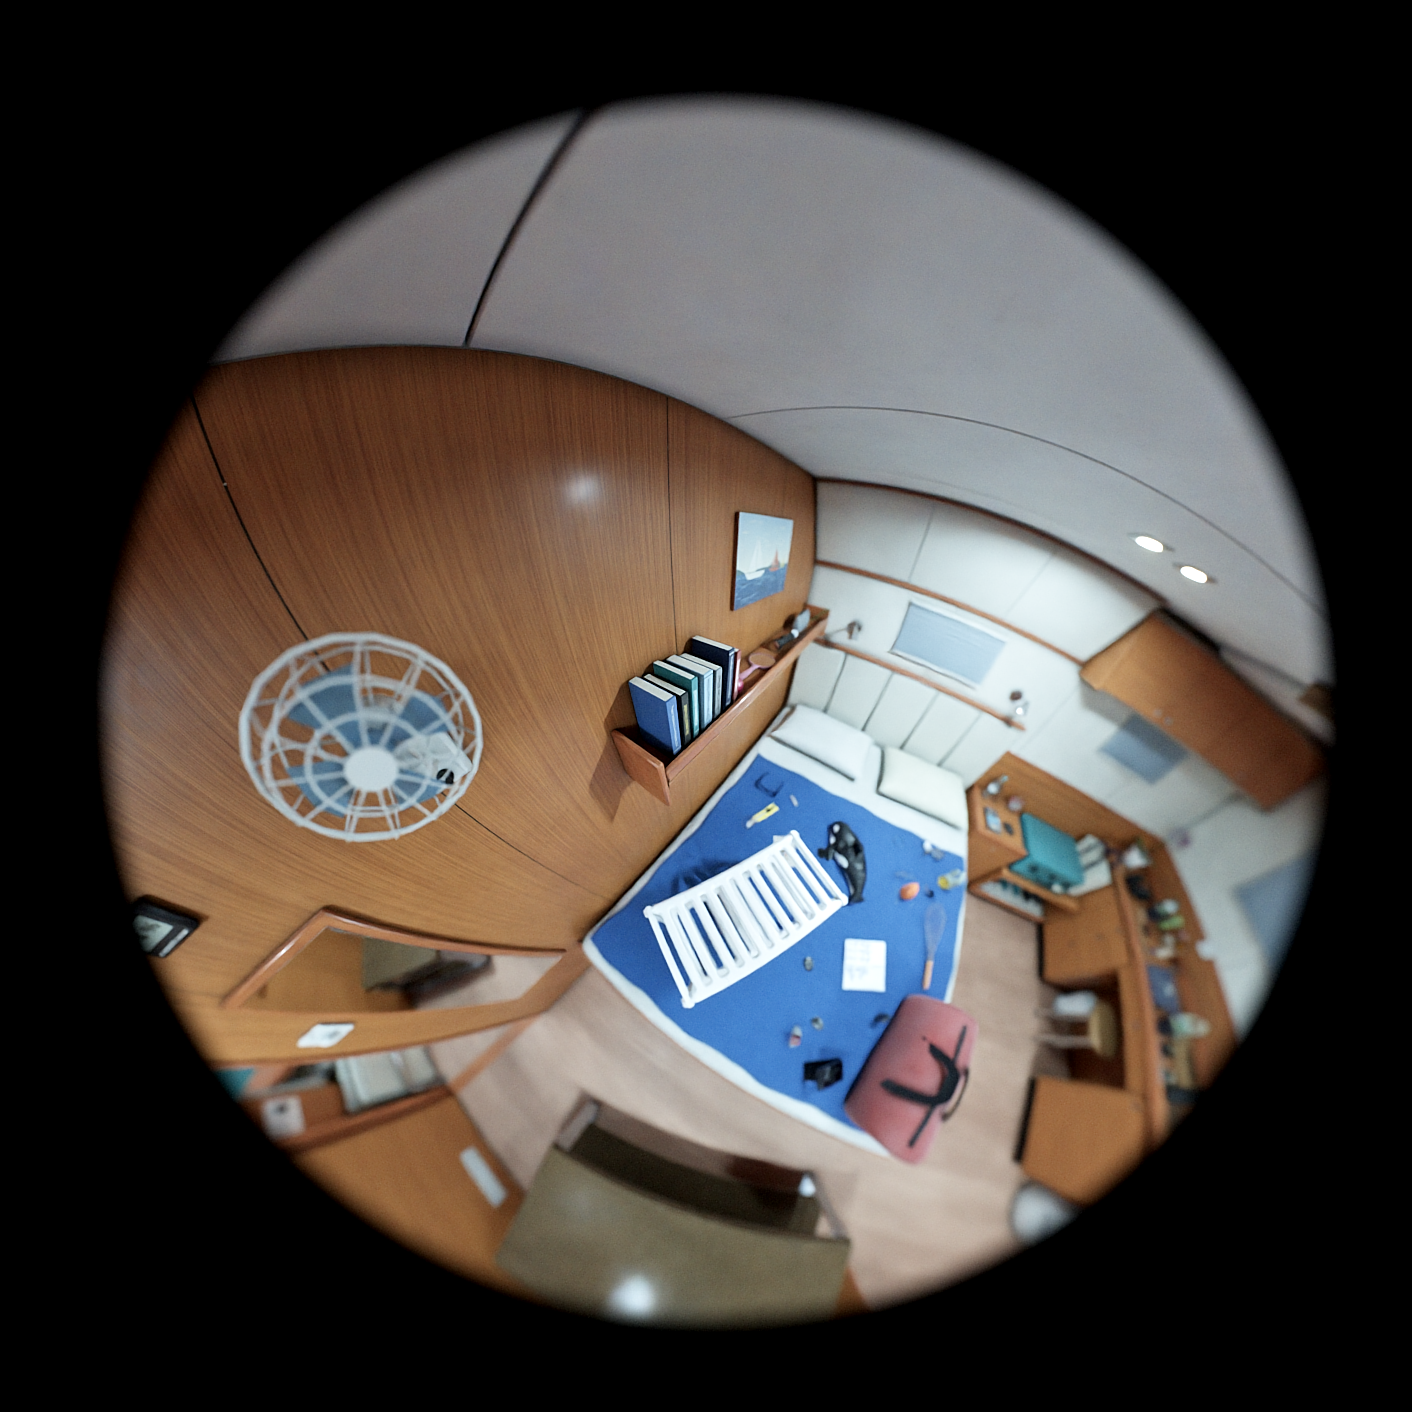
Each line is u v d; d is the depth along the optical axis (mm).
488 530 217
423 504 143
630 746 537
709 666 611
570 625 383
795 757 1521
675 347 157
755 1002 610
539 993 670
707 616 698
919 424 243
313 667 102
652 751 630
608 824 700
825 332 114
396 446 89
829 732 1500
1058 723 787
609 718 551
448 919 306
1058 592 529
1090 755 685
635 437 293
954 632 1005
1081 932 519
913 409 209
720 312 103
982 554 676
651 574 475
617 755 622
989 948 891
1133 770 484
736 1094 548
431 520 158
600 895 818
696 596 621
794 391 248
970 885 1180
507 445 176
